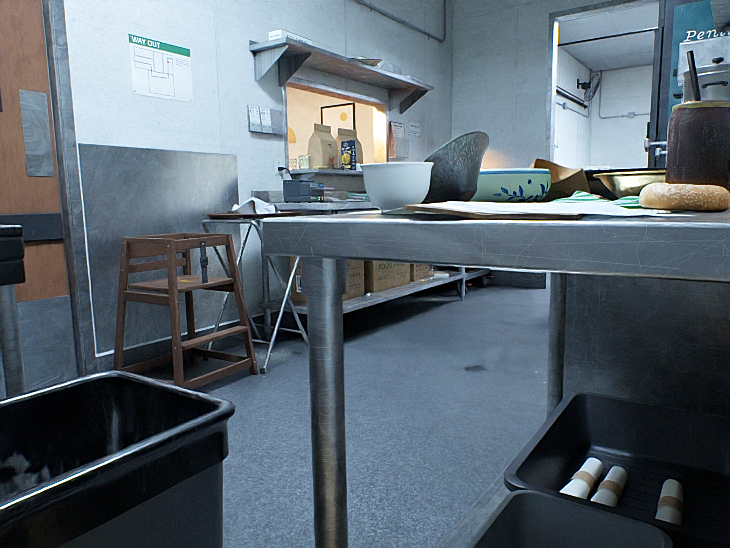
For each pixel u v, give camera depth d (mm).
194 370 2851
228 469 1794
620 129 10008
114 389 825
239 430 2097
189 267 2841
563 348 1409
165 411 762
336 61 3543
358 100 4276
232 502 1597
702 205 537
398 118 4680
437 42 5160
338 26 3931
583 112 9787
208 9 2996
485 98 5281
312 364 607
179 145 2901
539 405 2297
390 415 2217
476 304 4476
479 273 5162
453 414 2217
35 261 2385
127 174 2665
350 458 1856
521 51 5032
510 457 1844
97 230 2560
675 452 1239
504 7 5070
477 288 5257
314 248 551
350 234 523
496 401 2350
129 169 2672
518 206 580
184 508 644
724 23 1912
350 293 3491
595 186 1021
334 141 3801
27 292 2367
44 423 752
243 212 2836
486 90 5266
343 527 636
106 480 551
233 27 3146
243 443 1984
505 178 785
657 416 1260
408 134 4830
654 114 2952
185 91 2907
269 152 3448
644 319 1385
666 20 2863
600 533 747
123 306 2536
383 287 3797
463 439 1987
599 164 10286
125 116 2640
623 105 9931
